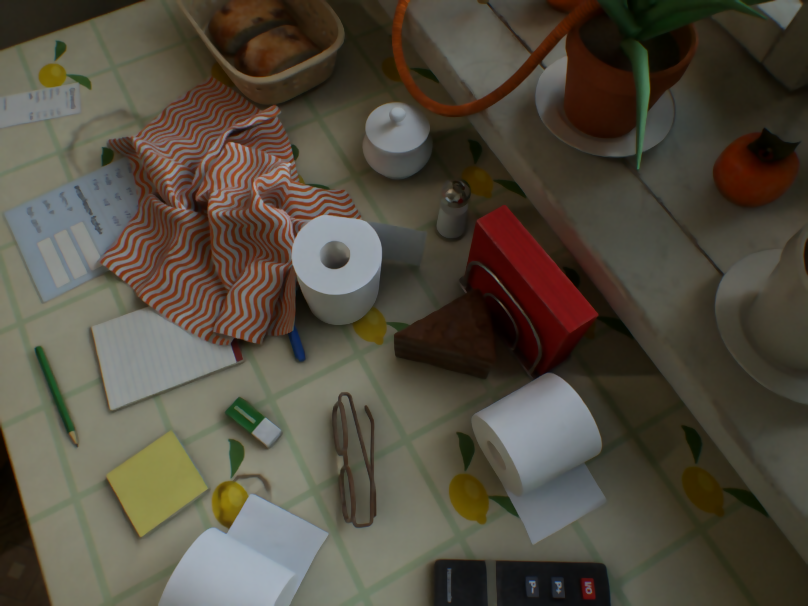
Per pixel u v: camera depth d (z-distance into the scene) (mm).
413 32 755
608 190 642
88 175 790
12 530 1314
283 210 753
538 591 571
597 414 664
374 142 731
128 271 728
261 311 689
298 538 608
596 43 609
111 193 779
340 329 704
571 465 584
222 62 781
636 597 589
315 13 860
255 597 506
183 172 750
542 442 562
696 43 579
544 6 757
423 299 721
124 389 666
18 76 862
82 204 771
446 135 823
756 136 603
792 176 589
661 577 597
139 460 632
